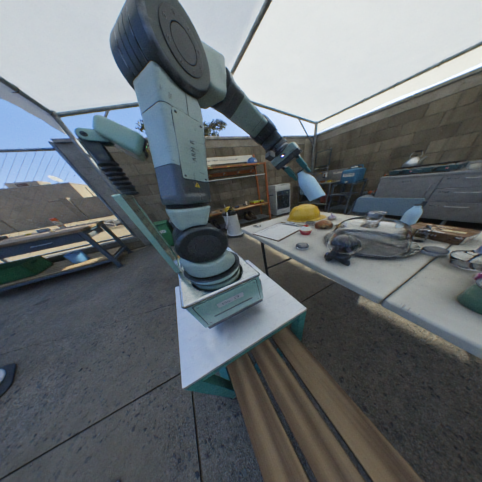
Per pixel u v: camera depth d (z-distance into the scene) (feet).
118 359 2.759
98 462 1.688
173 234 1.005
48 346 3.238
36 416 2.148
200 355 1.182
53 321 3.951
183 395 2.140
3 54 3.021
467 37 4.390
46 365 2.843
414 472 0.845
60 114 4.970
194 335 1.353
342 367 2.188
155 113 0.613
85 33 3.006
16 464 1.757
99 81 4.287
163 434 1.818
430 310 1.001
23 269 5.483
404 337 2.444
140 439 1.806
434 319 0.943
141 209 1.177
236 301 1.197
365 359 2.240
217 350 1.200
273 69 5.478
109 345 3.056
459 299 1.021
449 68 5.207
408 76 5.880
